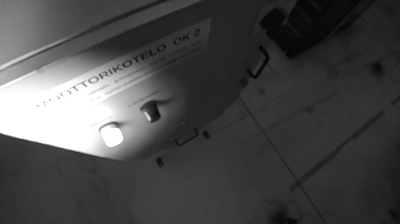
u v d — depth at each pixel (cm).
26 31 18.1
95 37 18.5
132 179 149.7
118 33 18.9
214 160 159.0
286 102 181.5
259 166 159.4
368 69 202.7
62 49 17.8
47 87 19.3
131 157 65.4
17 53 17.2
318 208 150.2
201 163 157.5
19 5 19.2
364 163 165.5
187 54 29.2
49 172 146.8
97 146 40.5
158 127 53.0
